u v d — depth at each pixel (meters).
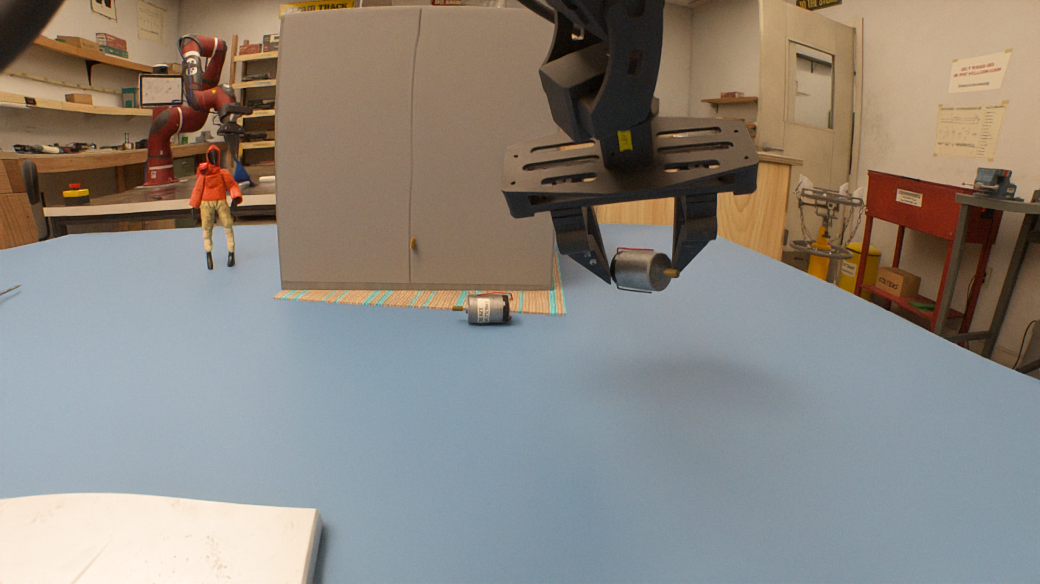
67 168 2.377
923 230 2.169
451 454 0.286
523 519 0.235
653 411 0.343
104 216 1.446
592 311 0.542
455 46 0.505
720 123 0.286
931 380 0.376
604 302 0.574
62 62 2.976
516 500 0.249
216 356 0.378
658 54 0.212
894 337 0.486
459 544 0.215
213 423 0.284
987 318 2.134
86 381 0.304
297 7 4.776
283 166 0.513
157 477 0.222
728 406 0.349
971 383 0.366
